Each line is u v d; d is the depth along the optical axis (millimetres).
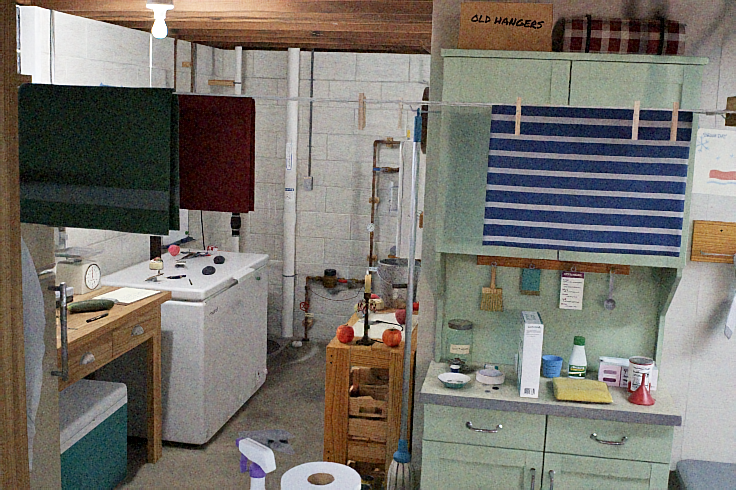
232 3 3753
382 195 6177
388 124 6092
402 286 3645
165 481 3860
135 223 1947
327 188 6244
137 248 5011
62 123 1945
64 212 1973
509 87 2510
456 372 2729
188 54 5588
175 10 3809
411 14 3640
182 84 5522
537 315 2637
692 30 2654
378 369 3481
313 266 6353
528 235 2138
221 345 4405
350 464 3536
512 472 2597
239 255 5089
